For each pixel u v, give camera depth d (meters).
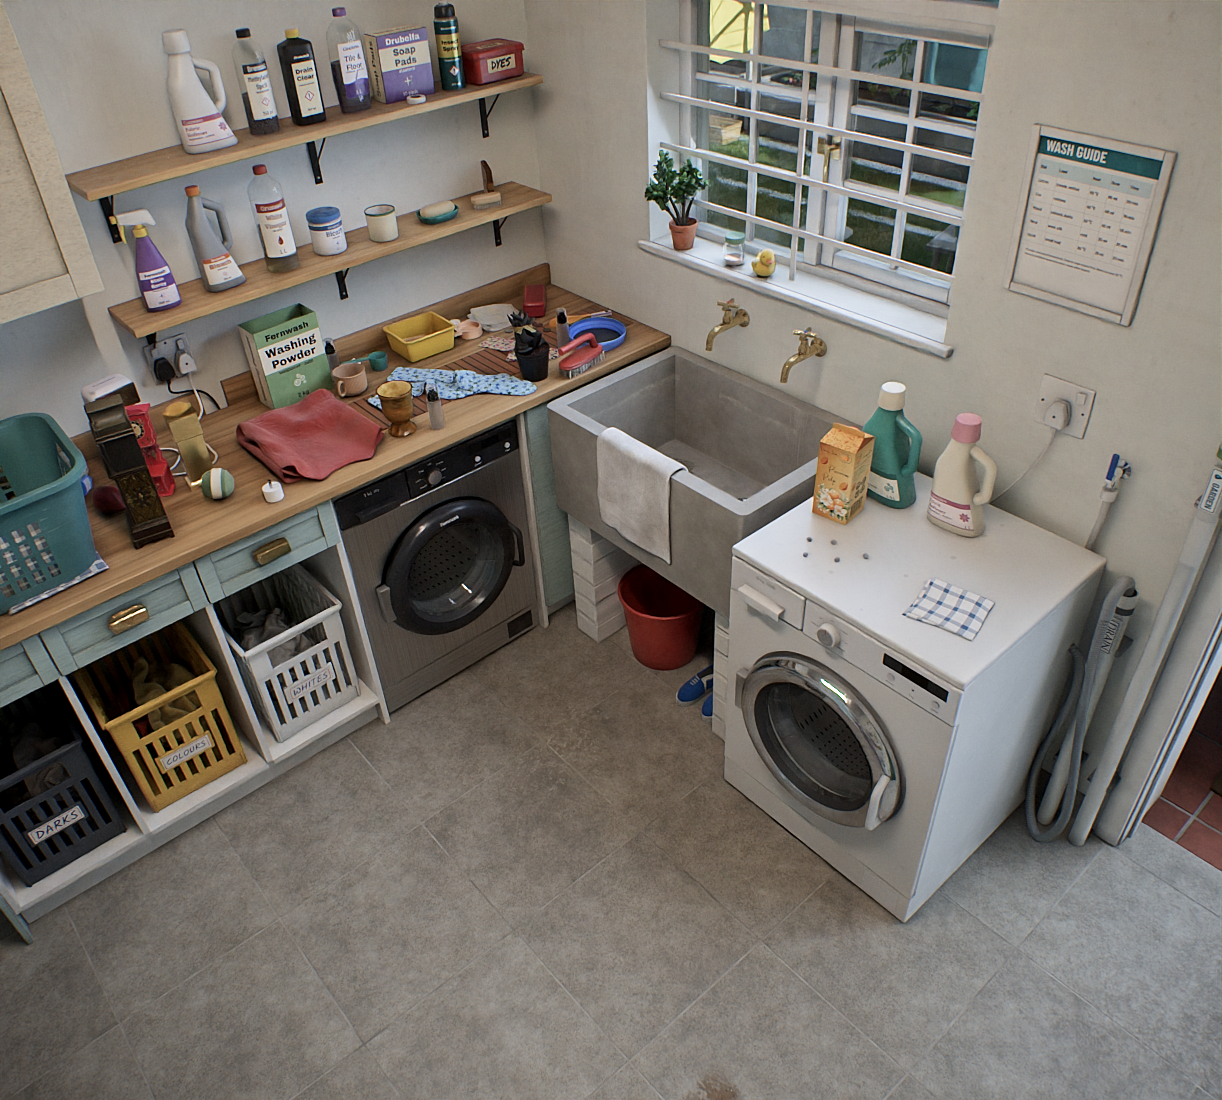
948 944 2.323
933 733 1.976
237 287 2.517
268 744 2.789
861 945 2.335
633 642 3.086
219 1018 2.268
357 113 2.532
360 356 2.991
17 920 2.381
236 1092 2.128
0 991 2.340
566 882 2.514
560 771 2.800
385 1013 2.263
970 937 2.333
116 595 2.164
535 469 2.889
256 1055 2.194
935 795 2.056
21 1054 2.214
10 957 2.412
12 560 2.225
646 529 2.583
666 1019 2.219
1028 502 2.273
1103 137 1.780
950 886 2.446
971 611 1.986
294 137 2.385
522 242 3.240
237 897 2.529
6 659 2.077
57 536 2.071
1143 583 2.132
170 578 2.257
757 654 2.333
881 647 1.977
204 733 2.588
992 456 2.294
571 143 2.971
